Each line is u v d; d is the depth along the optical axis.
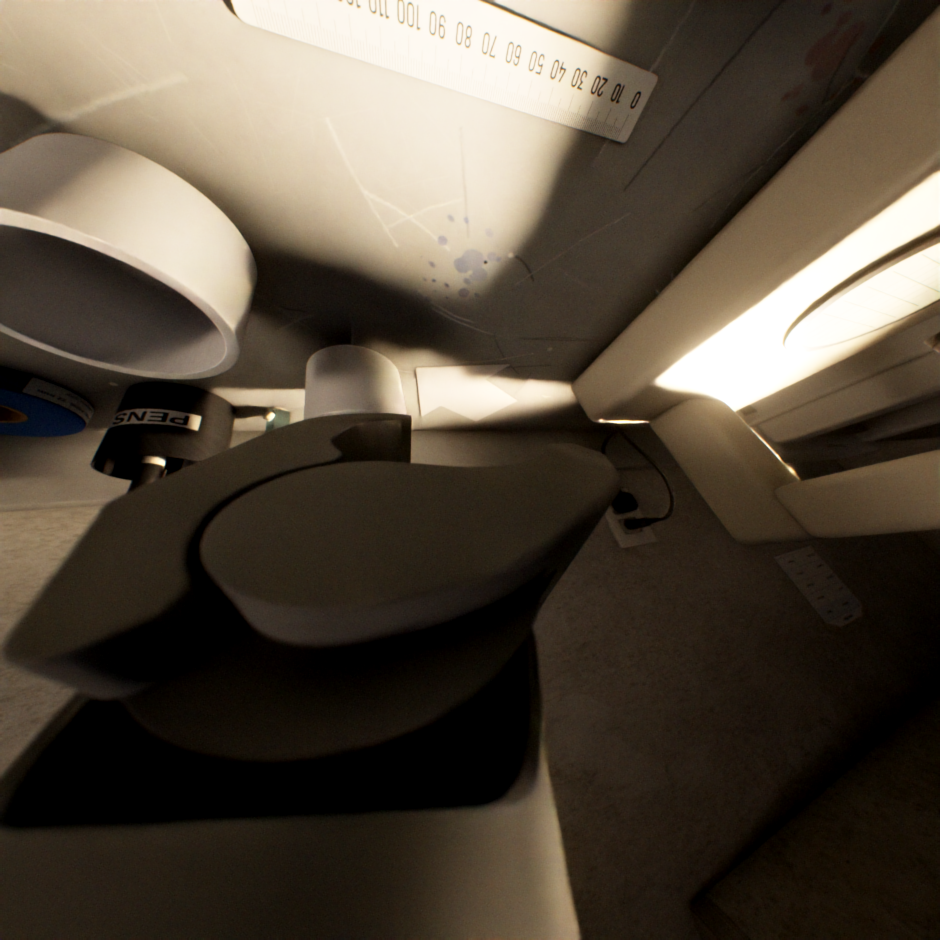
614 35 0.111
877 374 0.308
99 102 0.106
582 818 0.236
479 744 0.058
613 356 0.266
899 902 0.206
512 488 0.059
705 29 0.113
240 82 0.107
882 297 0.179
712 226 0.189
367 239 0.163
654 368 0.231
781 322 0.191
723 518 0.255
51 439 0.268
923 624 0.479
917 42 0.114
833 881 0.223
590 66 0.116
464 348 0.258
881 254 0.150
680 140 0.144
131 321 0.138
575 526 0.050
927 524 0.161
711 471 0.260
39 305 0.112
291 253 0.163
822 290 0.169
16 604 0.218
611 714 0.284
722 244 0.180
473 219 0.162
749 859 0.247
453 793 0.053
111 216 0.089
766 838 0.262
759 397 0.310
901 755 0.318
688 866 0.237
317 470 0.057
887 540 0.592
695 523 0.467
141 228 0.094
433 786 0.055
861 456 0.698
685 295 0.203
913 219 0.134
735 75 0.126
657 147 0.145
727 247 0.178
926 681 0.413
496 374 0.302
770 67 0.125
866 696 0.373
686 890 0.229
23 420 0.226
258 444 0.065
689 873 0.235
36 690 0.198
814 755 0.314
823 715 0.342
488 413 0.378
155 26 0.094
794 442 0.393
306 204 0.144
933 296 0.186
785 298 0.170
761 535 0.230
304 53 0.103
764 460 0.245
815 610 0.432
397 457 0.121
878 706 0.369
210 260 0.114
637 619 0.347
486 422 0.404
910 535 0.628
